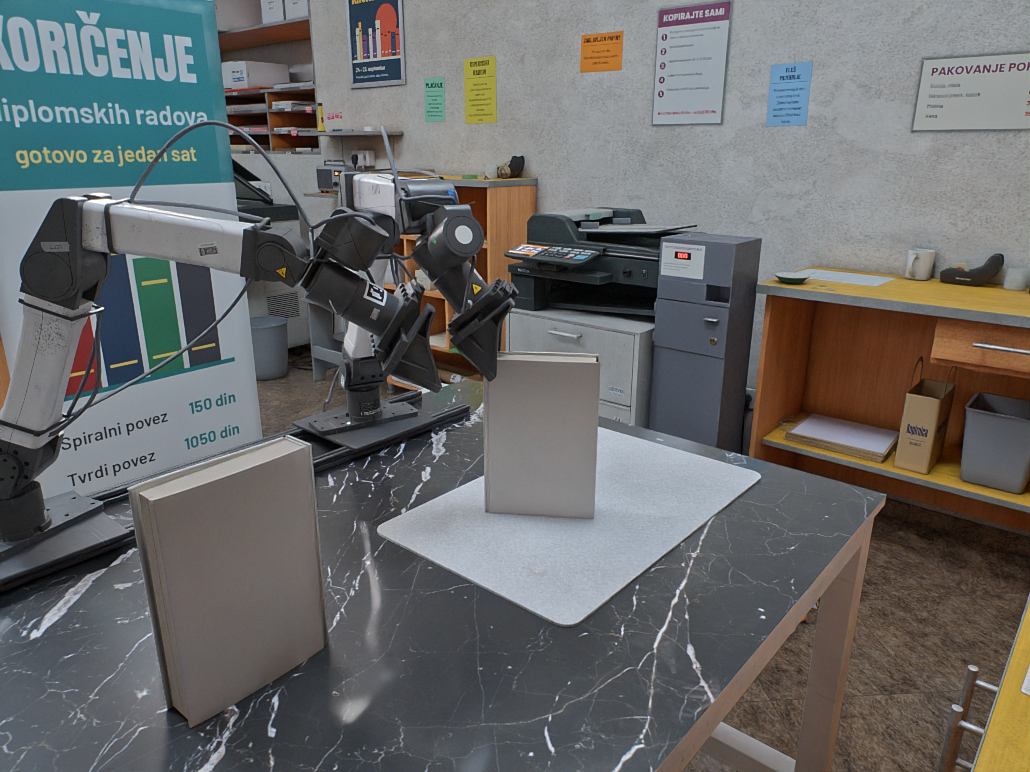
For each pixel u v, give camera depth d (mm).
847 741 1722
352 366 1315
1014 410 2292
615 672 774
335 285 897
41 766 657
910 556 2500
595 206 3301
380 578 942
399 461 1293
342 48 4148
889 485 2724
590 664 786
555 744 681
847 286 2342
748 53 2714
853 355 2699
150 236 865
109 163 1706
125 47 1684
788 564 975
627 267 2568
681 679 764
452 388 1683
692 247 2349
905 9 2365
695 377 2452
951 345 2095
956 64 2305
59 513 1032
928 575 2390
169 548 644
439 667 781
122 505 1134
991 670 1957
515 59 3397
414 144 3954
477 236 931
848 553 1096
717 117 2837
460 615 868
